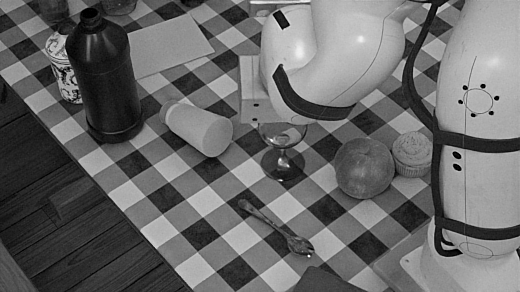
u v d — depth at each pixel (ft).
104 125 3.821
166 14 4.532
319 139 3.927
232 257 3.510
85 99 3.725
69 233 6.512
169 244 3.558
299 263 3.484
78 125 4.015
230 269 3.471
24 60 4.318
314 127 3.977
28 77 4.236
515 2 2.084
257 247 3.540
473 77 2.016
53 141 6.706
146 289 6.171
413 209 3.653
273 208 3.671
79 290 6.177
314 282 3.303
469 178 2.251
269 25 2.715
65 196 6.505
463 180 2.272
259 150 3.890
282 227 3.604
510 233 2.386
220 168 3.824
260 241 3.559
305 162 3.838
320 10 2.479
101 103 3.697
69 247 6.427
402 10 2.367
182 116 3.816
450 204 2.395
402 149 3.670
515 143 2.107
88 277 6.248
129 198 3.722
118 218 6.596
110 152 3.900
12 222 6.591
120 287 6.187
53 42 3.904
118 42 3.522
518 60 1.997
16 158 6.544
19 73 4.256
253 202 3.695
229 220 3.634
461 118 2.106
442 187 2.377
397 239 3.552
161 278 6.230
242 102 3.041
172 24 4.467
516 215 2.340
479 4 2.123
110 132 3.858
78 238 6.479
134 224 3.641
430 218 3.620
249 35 4.409
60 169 6.933
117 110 3.752
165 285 6.190
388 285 3.407
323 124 3.988
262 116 3.195
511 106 2.031
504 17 2.050
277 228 3.571
